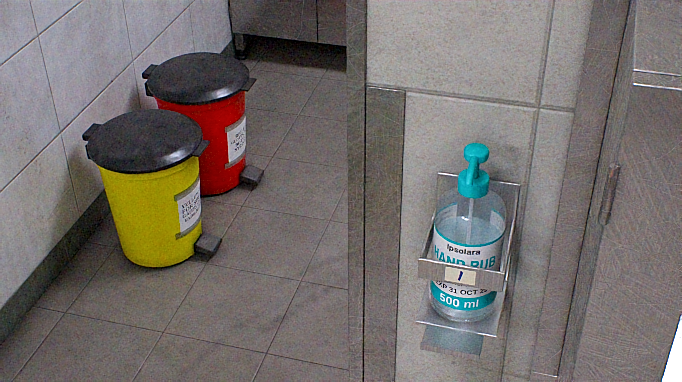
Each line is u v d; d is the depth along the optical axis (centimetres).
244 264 266.6
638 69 59.9
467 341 90.3
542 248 94.1
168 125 252.1
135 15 284.4
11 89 227.1
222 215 286.4
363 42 85.5
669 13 66.9
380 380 112.6
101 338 242.1
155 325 245.9
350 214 98.1
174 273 263.6
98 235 278.6
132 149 242.9
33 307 252.4
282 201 292.2
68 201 262.1
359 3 83.2
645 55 61.5
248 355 236.4
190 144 247.1
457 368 107.8
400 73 86.7
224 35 358.9
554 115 84.8
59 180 255.6
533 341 102.0
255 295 255.4
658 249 65.2
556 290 95.9
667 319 68.6
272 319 247.3
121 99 283.8
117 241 276.1
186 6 320.1
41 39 236.5
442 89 86.5
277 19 355.4
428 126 89.3
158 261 262.7
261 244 274.2
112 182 246.7
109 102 276.6
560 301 96.6
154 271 264.4
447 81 85.8
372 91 88.5
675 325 68.7
